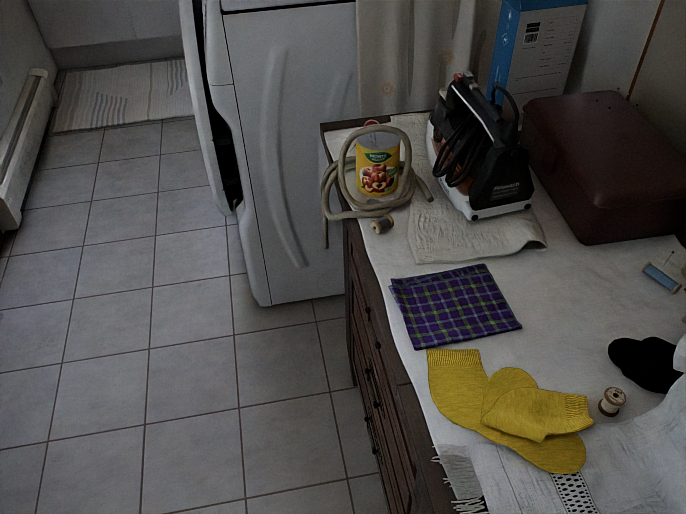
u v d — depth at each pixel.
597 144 0.937
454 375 0.758
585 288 0.864
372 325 0.993
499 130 0.889
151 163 2.383
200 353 1.711
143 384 1.640
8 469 1.470
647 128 0.966
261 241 1.610
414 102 1.297
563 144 0.942
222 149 1.443
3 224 2.057
